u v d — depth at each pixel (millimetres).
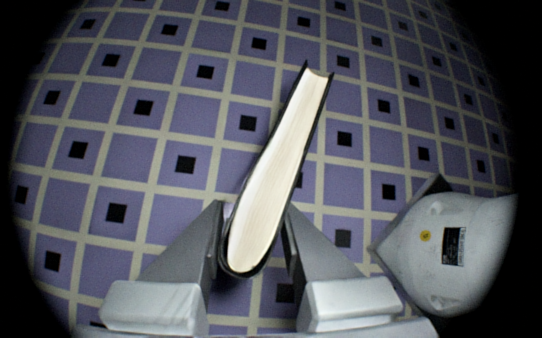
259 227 90
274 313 220
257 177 96
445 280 183
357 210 260
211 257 75
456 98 336
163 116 253
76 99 242
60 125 232
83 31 265
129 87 255
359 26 338
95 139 235
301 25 319
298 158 100
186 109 259
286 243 88
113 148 236
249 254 87
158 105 255
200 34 288
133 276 209
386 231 249
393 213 267
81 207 216
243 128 264
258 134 265
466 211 191
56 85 242
